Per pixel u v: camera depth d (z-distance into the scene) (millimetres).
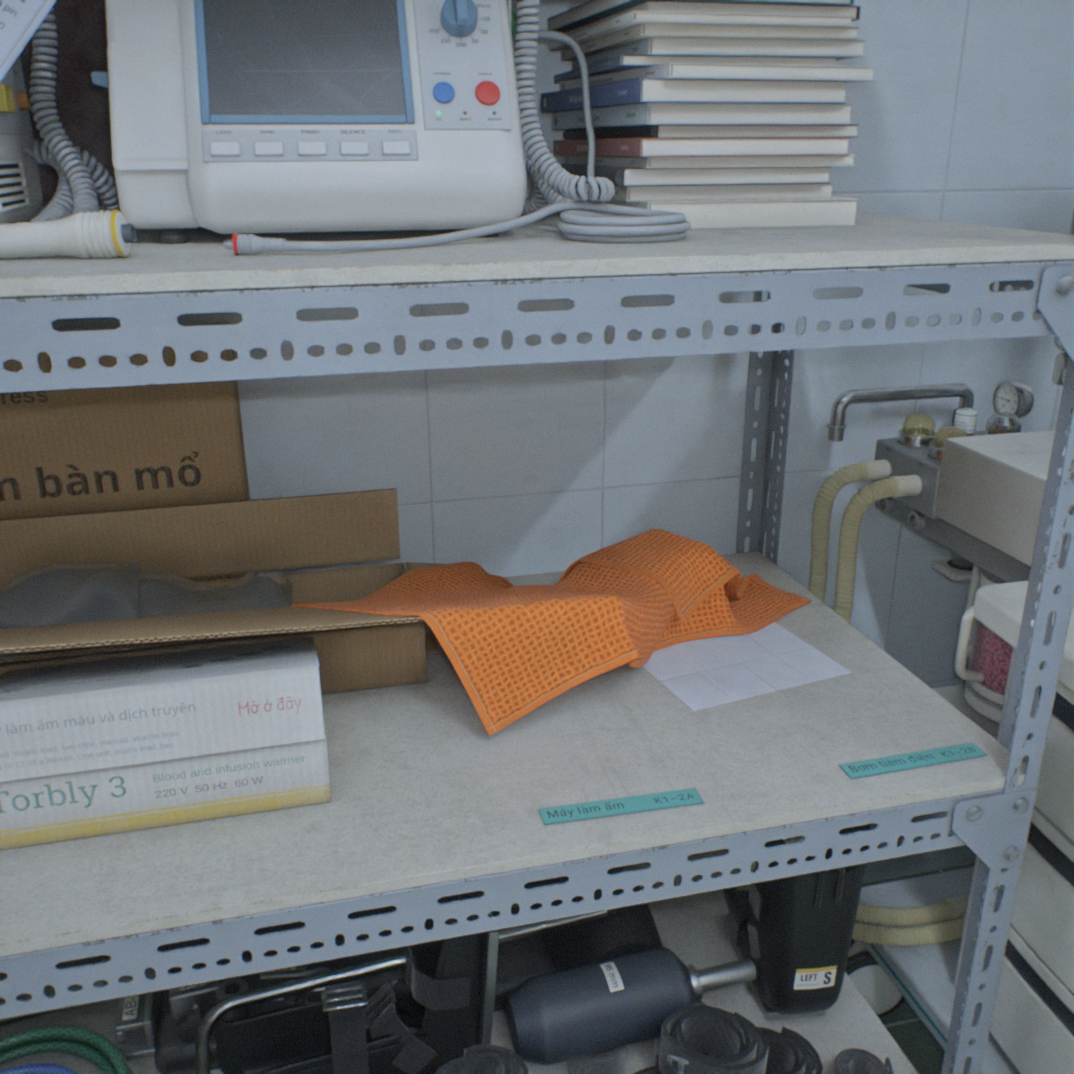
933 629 1744
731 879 947
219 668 934
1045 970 1206
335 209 836
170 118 819
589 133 1027
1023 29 1424
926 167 1458
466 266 700
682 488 1537
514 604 1017
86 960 1399
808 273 762
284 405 1353
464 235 832
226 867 871
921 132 1439
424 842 901
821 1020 1325
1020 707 958
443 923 884
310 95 826
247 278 668
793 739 1054
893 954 1481
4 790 874
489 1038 1202
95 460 1184
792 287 763
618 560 1249
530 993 1186
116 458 1189
